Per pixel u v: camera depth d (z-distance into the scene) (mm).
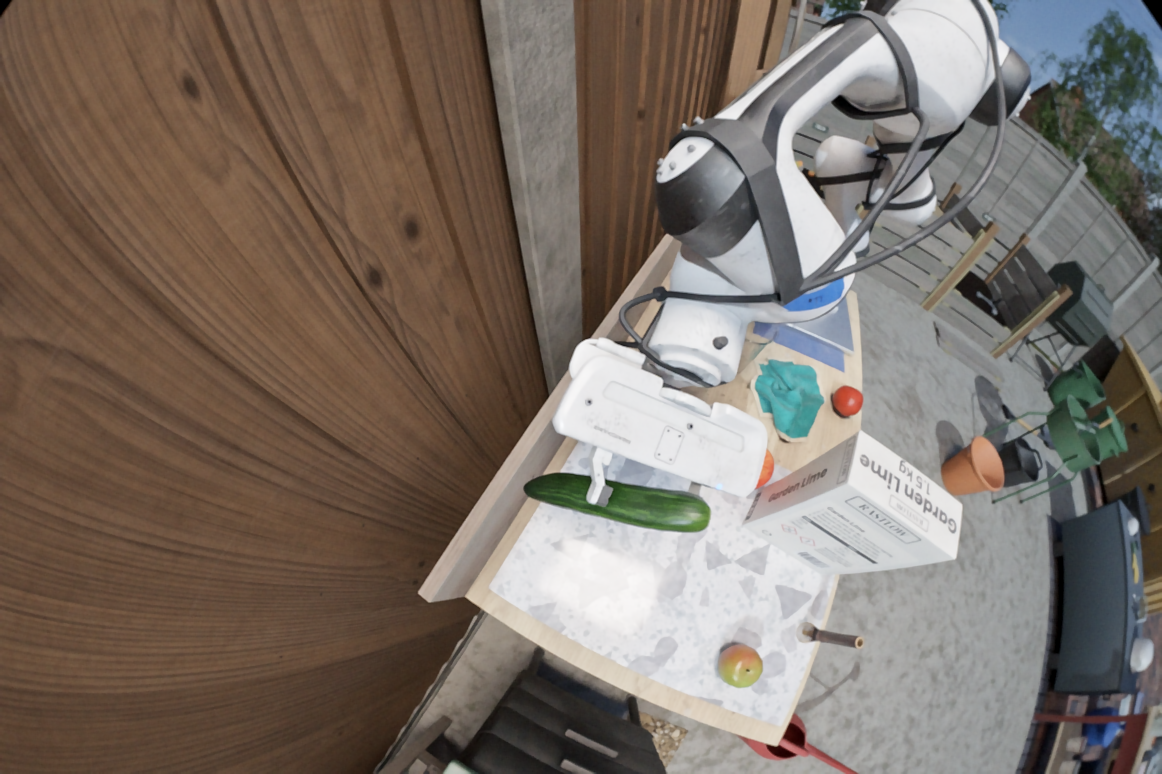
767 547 431
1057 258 1090
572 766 351
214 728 129
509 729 406
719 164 144
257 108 85
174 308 93
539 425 417
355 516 290
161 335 94
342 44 97
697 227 174
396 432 308
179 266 88
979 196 1427
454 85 175
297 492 214
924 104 108
